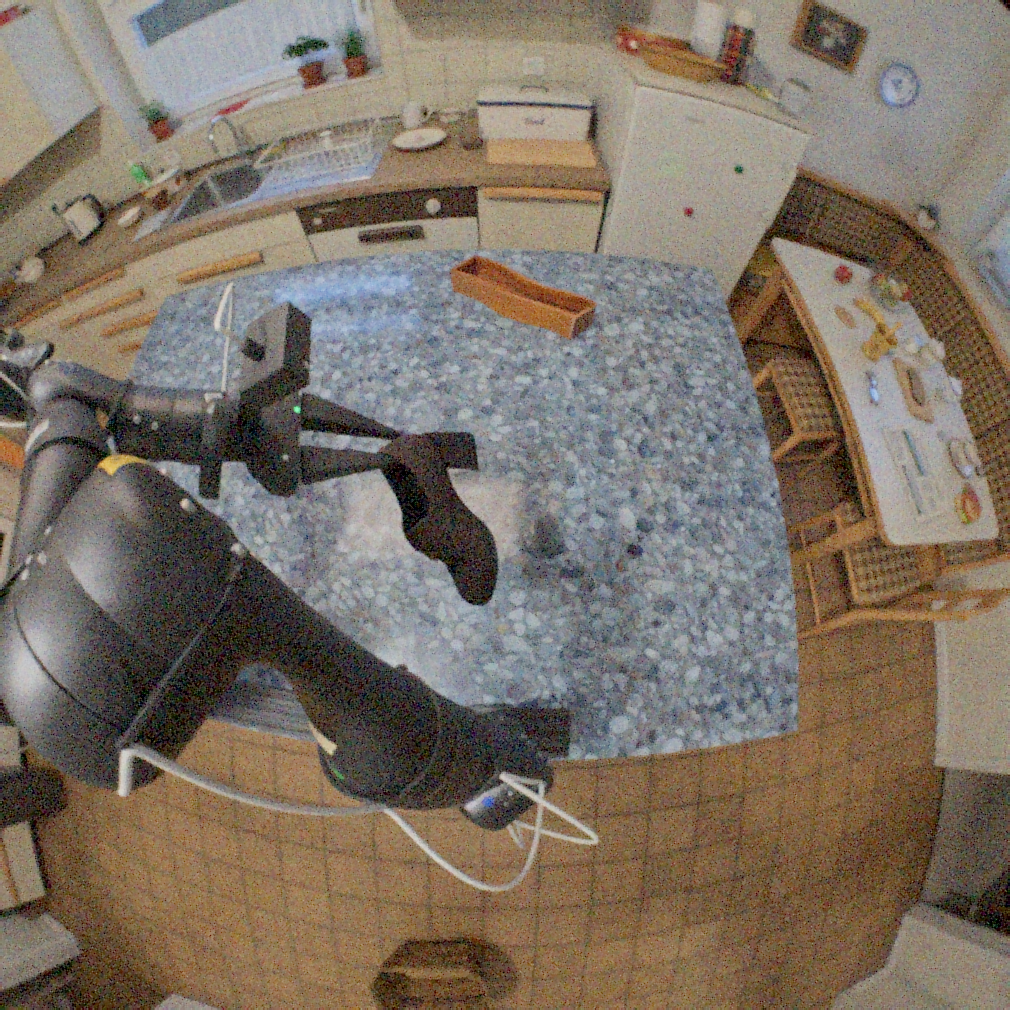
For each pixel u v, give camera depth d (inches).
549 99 37.38
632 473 34.41
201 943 39.02
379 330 39.78
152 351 41.32
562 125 40.19
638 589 31.49
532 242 49.92
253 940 40.76
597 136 43.23
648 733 28.08
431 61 37.33
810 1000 29.80
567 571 32.07
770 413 68.06
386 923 43.76
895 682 51.57
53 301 42.69
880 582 40.15
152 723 3.73
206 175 46.05
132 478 3.94
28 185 32.14
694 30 25.77
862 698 51.48
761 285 55.89
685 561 32.04
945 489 31.88
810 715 51.64
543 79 40.38
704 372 37.62
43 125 18.98
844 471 64.31
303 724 27.62
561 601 31.39
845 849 42.64
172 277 48.27
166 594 3.78
